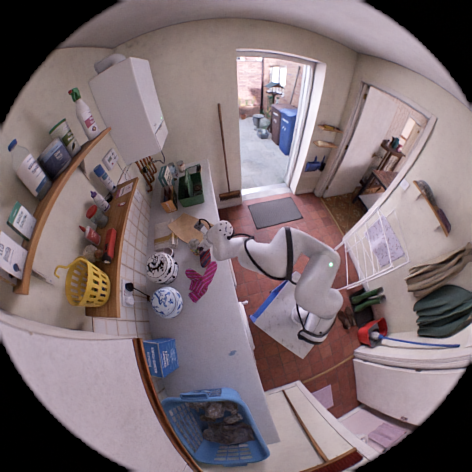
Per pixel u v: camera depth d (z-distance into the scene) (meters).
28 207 0.123
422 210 0.658
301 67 1.740
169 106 0.904
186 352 0.652
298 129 1.614
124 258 0.696
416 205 0.718
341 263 1.796
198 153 1.429
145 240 0.998
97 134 0.333
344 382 0.951
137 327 0.600
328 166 1.862
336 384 0.964
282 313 0.743
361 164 1.791
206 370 0.599
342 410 0.676
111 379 0.121
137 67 0.339
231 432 0.319
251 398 0.499
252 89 3.824
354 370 1.007
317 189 2.335
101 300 0.345
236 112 1.128
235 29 0.385
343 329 1.352
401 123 1.119
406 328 0.756
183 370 0.589
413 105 0.317
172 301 0.681
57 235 0.265
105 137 0.544
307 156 1.764
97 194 0.481
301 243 0.361
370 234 1.135
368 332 1.073
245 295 1.666
